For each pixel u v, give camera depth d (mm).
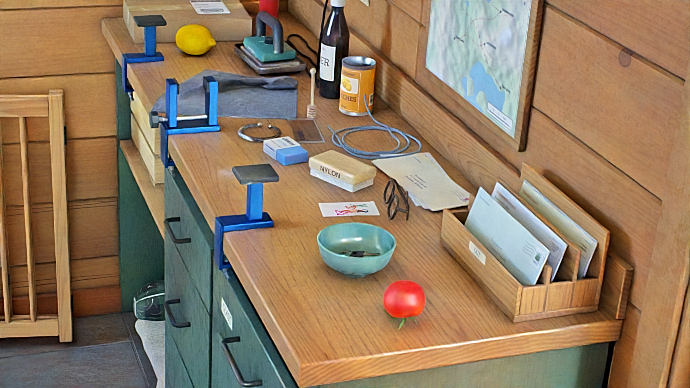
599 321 1848
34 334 3278
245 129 2489
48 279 3418
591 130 1907
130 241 3431
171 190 2529
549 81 2020
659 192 1745
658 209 1749
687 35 1648
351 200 2199
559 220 1933
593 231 1852
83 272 3446
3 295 3390
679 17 1661
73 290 3450
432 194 2229
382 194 2231
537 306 1829
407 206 2124
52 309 3441
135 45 2956
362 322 1801
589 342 1854
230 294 2106
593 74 1887
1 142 3069
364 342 1749
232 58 2909
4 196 3130
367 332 1776
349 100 2589
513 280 1816
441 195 2228
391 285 1792
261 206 2062
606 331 1856
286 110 2600
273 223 2092
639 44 1758
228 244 2022
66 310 3262
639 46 1759
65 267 3207
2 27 3077
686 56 1654
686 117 1641
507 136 2147
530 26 2031
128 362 3284
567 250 1837
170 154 2428
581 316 1858
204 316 2328
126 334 3415
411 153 2404
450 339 1772
